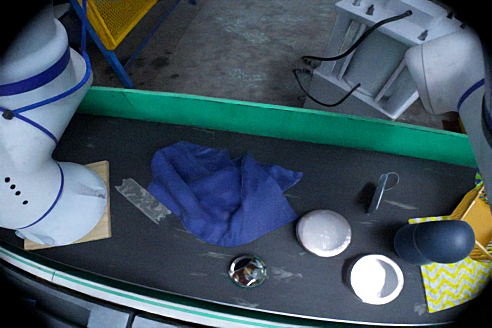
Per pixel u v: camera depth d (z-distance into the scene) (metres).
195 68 1.780
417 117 1.554
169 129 0.562
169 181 0.458
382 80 0.908
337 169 0.510
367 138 0.507
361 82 0.974
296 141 0.543
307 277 0.411
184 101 0.492
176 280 0.410
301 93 1.651
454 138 0.442
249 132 0.571
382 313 0.377
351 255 0.427
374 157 0.523
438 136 0.448
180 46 1.915
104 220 0.449
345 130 0.494
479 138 0.185
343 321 0.378
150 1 1.558
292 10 2.181
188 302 0.395
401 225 0.451
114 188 0.493
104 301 0.872
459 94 0.211
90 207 0.420
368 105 0.992
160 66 1.800
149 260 0.426
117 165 0.518
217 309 0.383
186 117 0.554
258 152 0.531
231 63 1.802
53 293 0.610
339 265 0.419
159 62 1.823
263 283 0.407
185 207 0.439
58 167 0.376
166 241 0.442
